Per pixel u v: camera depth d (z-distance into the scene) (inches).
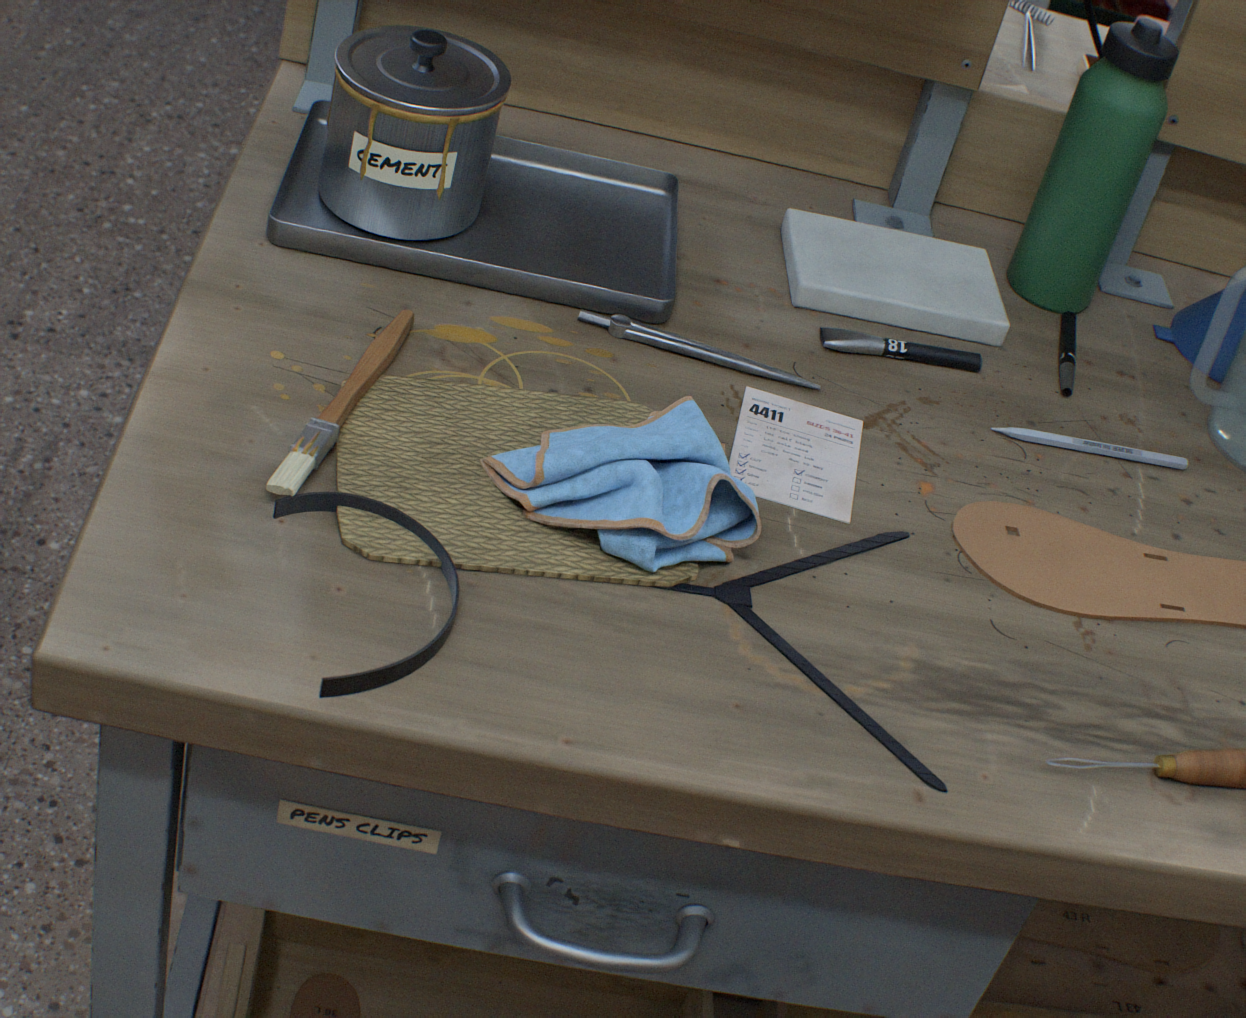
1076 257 51.47
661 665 37.95
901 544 42.79
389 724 35.05
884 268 50.76
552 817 38.07
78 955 68.70
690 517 39.84
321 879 39.61
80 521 87.19
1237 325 51.75
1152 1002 67.67
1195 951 70.31
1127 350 52.08
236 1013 56.20
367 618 37.10
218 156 115.10
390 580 38.10
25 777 74.71
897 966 40.62
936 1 50.48
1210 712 40.58
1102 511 45.64
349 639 36.54
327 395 42.32
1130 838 36.96
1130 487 46.75
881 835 36.09
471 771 35.44
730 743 36.67
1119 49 48.29
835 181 55.79
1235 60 50.94
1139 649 41.76
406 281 46.57
